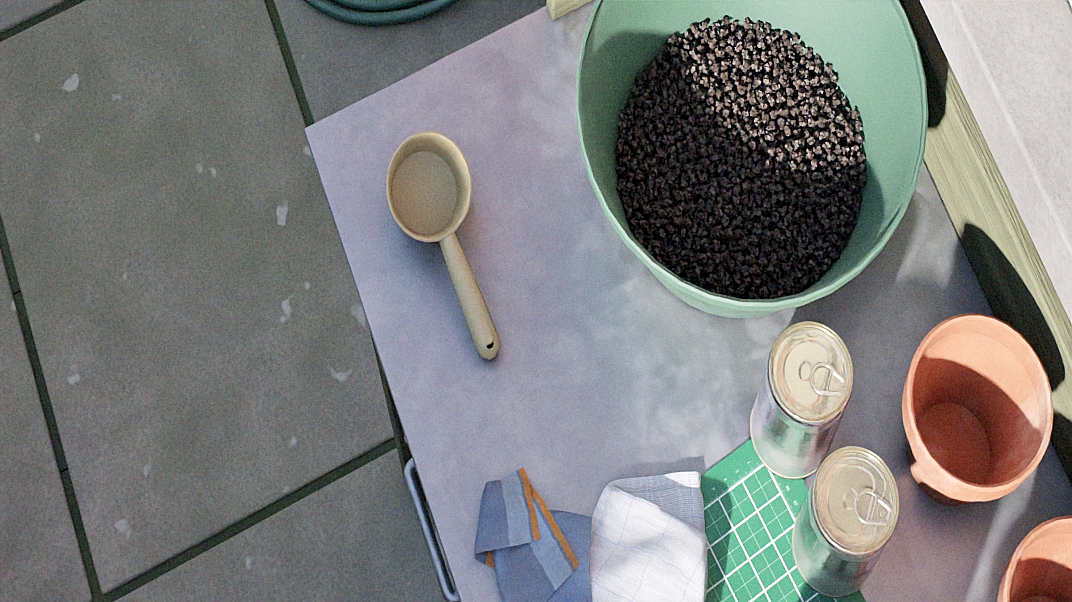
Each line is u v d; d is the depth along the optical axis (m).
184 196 2.484
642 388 1.478
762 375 1.481
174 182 2.491
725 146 1.507
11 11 2.580
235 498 2.344
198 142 2.510
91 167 2.499
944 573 1.426
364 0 2.562
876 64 1.474
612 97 1.495
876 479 1.337
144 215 2.475
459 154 1.480
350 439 2.368
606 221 1.526
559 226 1.525
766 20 1.545
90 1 2.585
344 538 2.326
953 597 1.419
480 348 1.471
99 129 2.518
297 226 2.468
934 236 1.519
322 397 2.388
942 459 1.450
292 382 2.395
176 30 2.568
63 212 2.478
